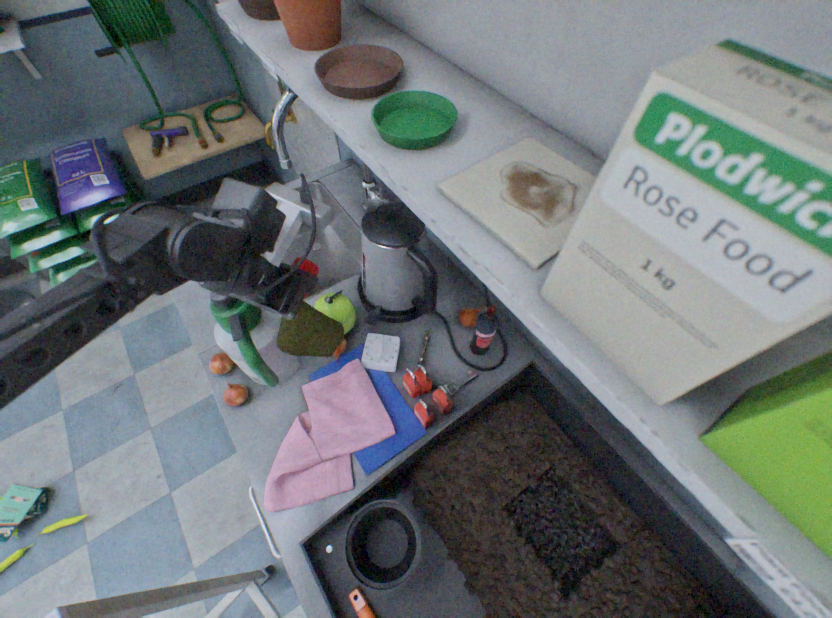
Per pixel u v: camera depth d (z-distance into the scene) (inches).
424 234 26.80
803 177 6.04
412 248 25.88
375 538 23.23
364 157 18.39
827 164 5.74
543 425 23.74
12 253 59.62
